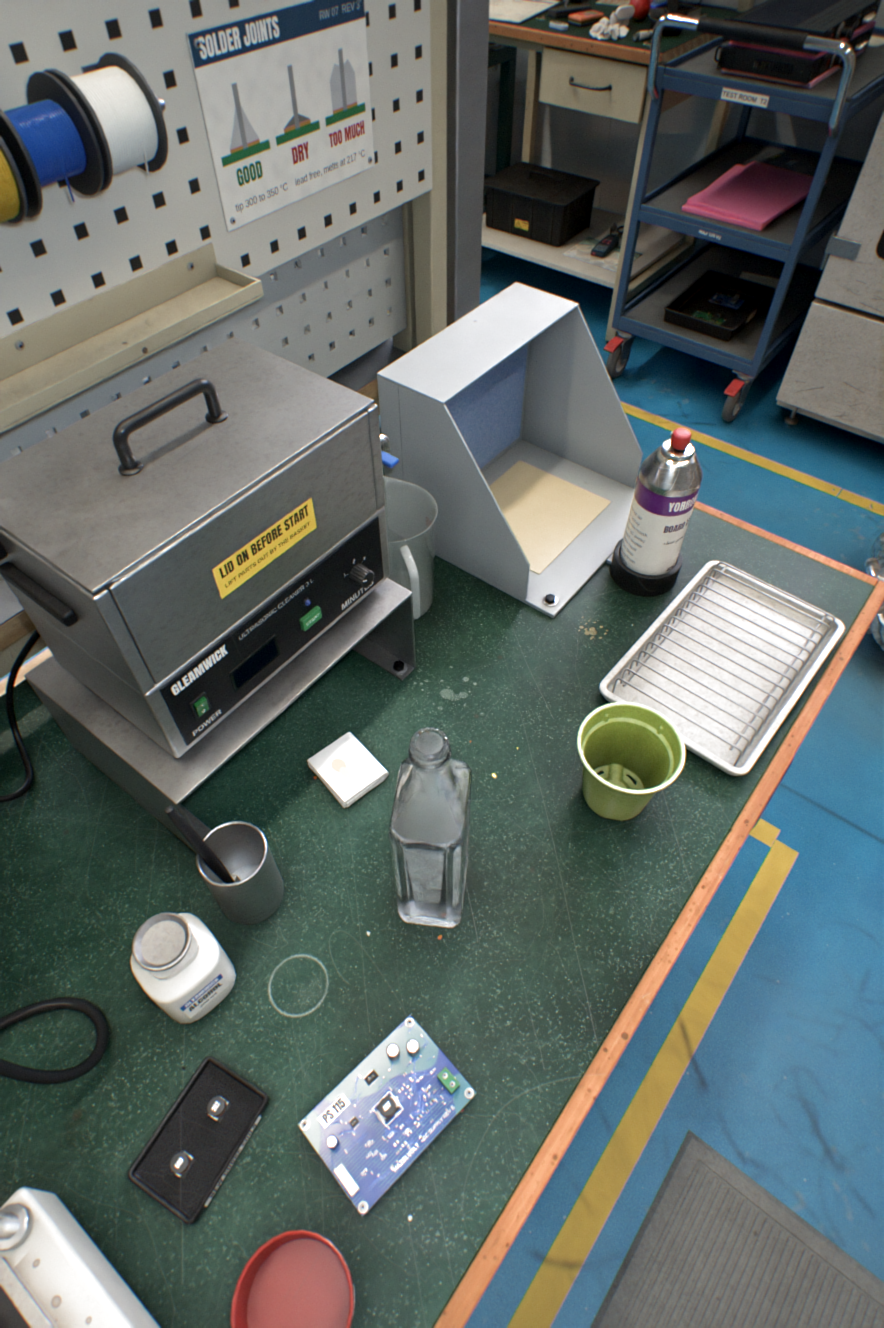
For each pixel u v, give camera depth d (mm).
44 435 731
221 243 720
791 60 1854
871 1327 1079
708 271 2590
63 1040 604
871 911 1455
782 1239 1141
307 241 800
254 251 754
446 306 1091
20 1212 477
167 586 512
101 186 536
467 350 836
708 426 2443
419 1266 515
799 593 904
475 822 720
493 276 3100
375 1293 506
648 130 2074
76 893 679
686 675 790
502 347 840
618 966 637
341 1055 596
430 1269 514
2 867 695
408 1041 582
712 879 684
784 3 1965
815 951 1409
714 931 1433
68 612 512
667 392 2566
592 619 880
